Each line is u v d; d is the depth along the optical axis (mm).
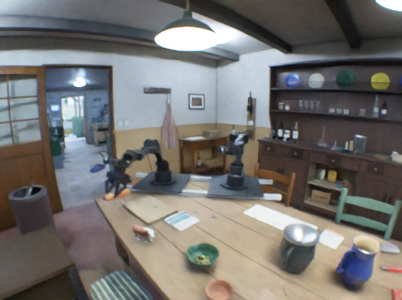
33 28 1441
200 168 3783
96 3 1436
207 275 657
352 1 1197
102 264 1038
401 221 1540
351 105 2181
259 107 3351
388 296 431
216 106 4131
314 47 2419
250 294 561
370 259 468
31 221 1428
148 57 2949
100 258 1633
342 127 2325
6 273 807
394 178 1593
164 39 1011
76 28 1706
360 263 483
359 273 478
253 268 681
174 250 797
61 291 1044
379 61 1694
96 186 3371
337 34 1949
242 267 691
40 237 1205
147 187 1393
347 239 777
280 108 2885
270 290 569
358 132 2167
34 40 1843
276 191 1474
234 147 1201
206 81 3836
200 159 4098
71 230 2013
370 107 1995
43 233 1258
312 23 1798
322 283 561
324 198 2424
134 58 2802
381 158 1730
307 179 2448
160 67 3127
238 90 3631
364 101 2040
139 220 1026
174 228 961
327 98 2417
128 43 2683
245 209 1151
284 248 644
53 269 935
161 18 1922
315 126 2626
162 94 3255
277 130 3126
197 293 575
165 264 711
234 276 648
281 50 2608
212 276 654
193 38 1067
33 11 1301
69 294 1035
